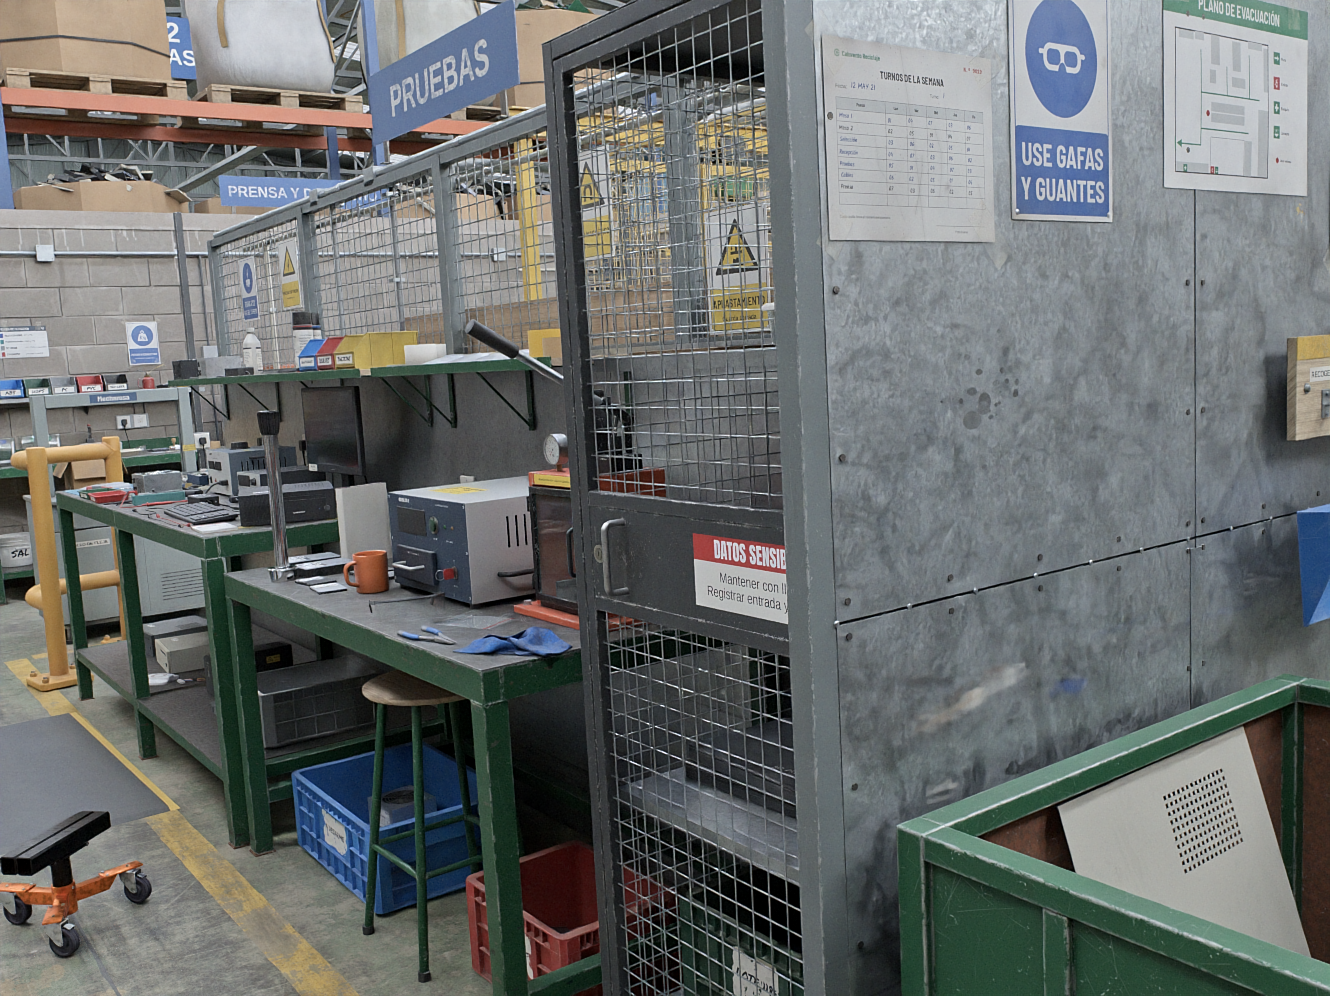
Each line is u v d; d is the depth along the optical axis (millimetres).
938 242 1418
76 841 2981
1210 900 1632
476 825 3102
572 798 3216
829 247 1316
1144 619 1722
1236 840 1693
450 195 3562
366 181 3970
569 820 3348
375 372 3480
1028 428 1539
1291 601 1970
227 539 3369
